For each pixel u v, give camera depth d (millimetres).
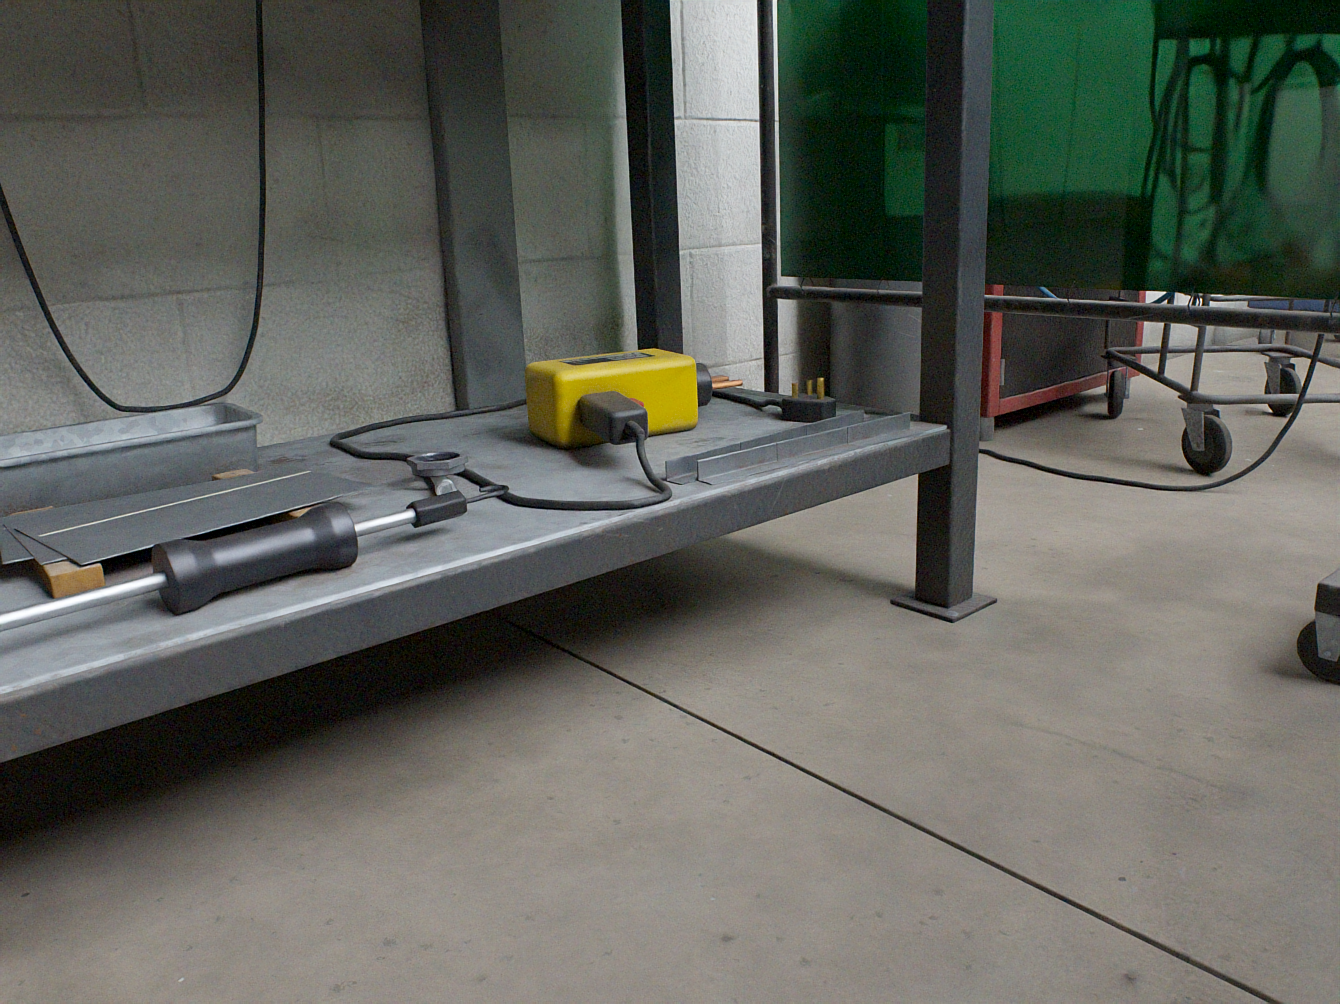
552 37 1462
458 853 804
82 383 1157
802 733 963
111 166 1136
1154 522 1512
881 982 652
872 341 1774
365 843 822
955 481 1176
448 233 1387
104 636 668
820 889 744
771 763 915
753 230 1781
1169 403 2319
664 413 1162
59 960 699
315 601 716
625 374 1128
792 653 1133
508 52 1423
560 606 1295
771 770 903
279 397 1307
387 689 1089
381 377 1392
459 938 709
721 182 1715
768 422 1217
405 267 1384
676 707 1032
